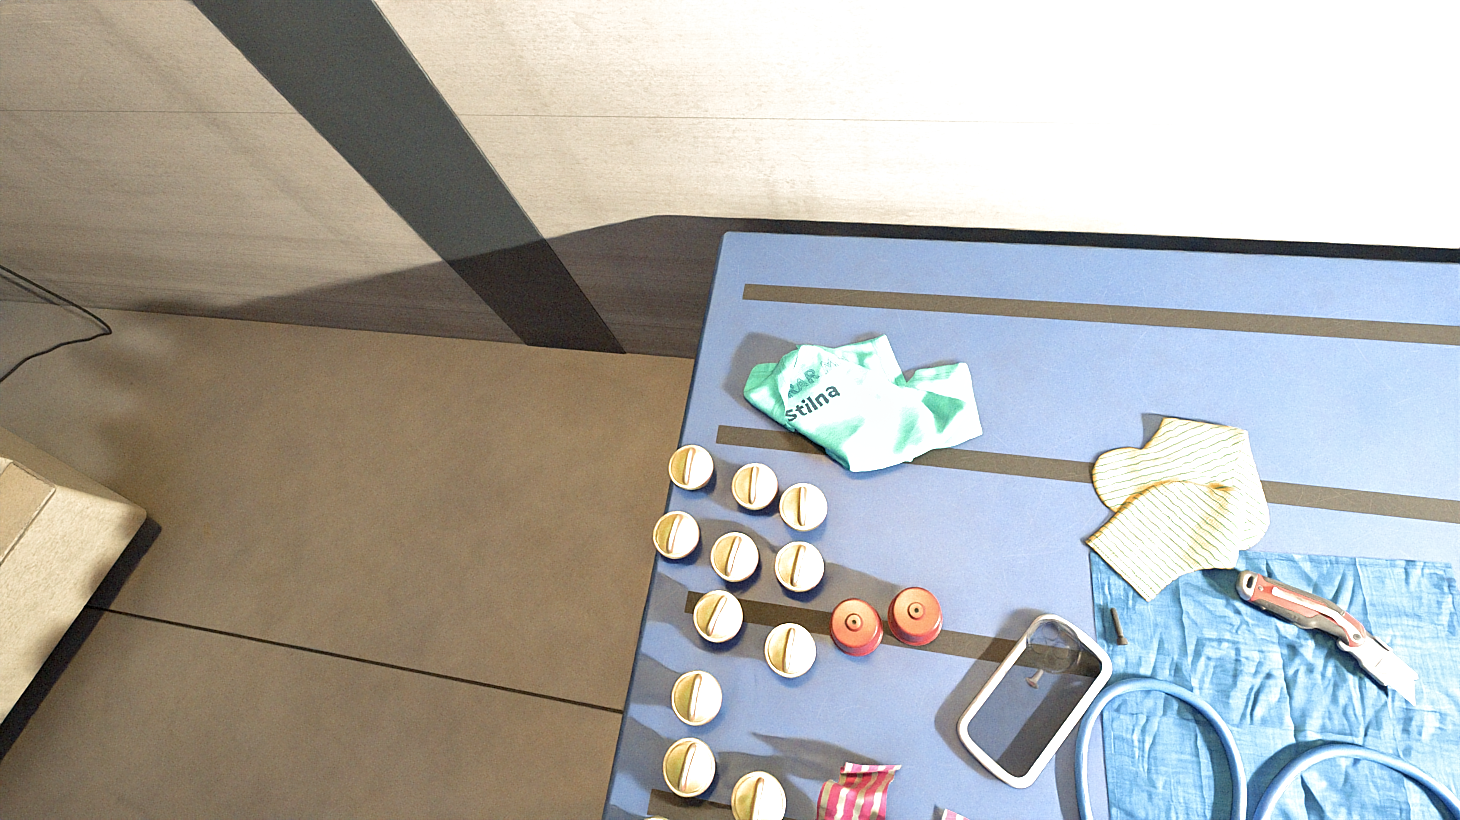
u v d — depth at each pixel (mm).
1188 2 682
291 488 1685
